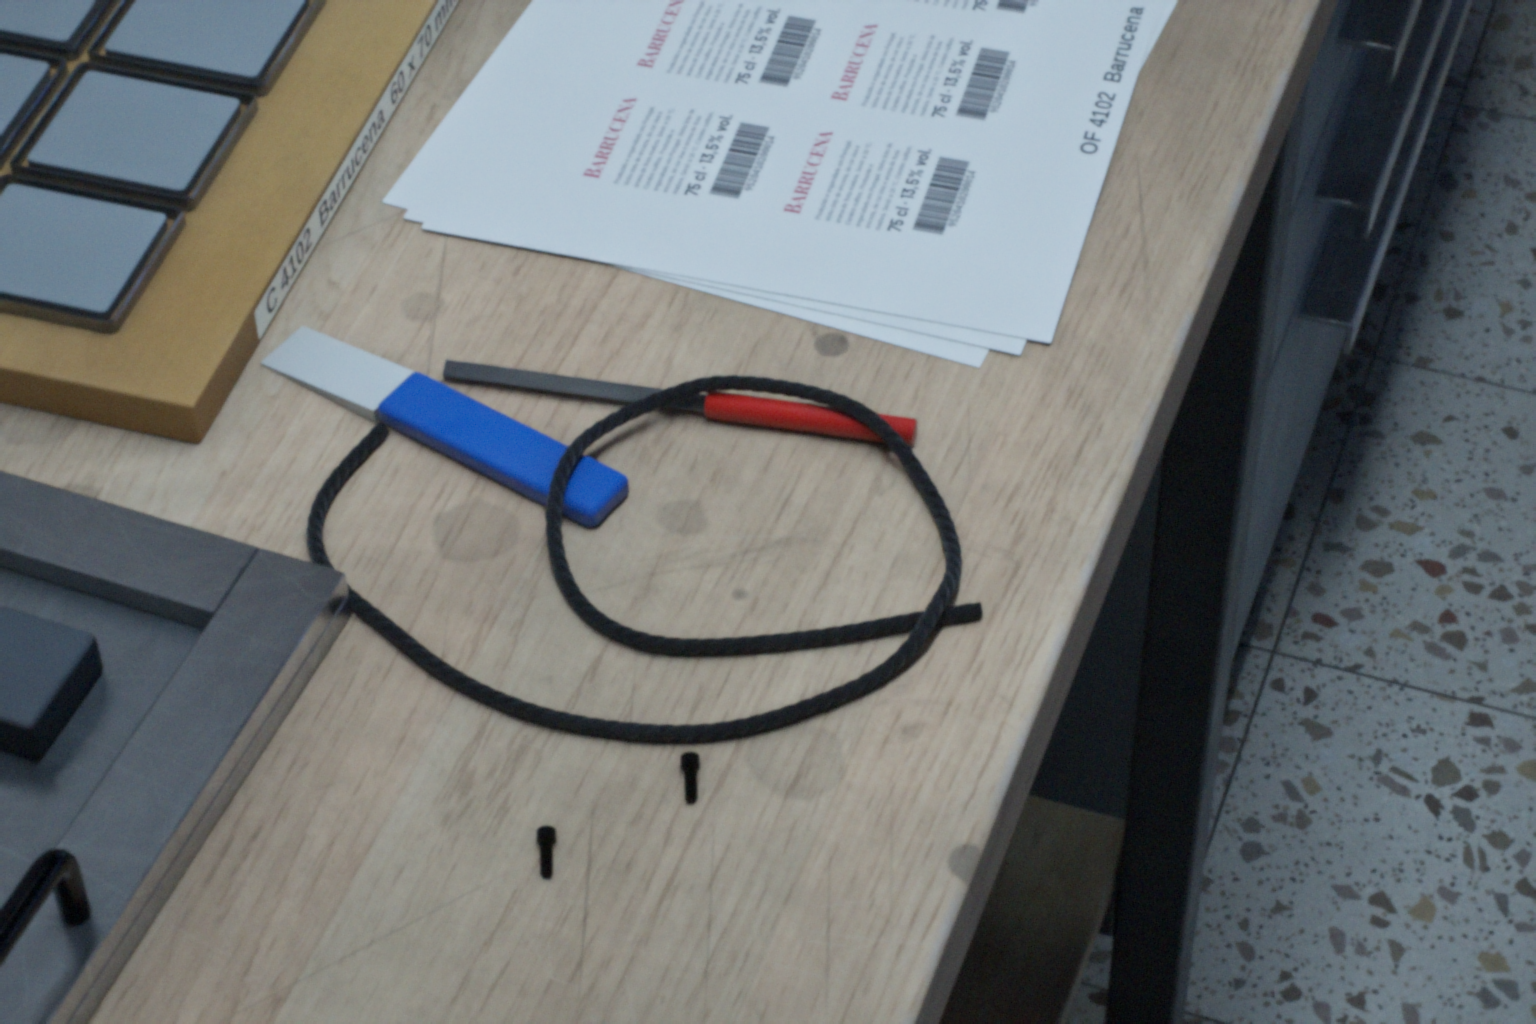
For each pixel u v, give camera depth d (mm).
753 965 949
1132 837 1792
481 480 1083
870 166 1185
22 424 1104
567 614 1042
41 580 1042
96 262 1124
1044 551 1057
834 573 1052
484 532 1067
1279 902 2075
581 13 1247
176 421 1091
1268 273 1480
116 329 1107
